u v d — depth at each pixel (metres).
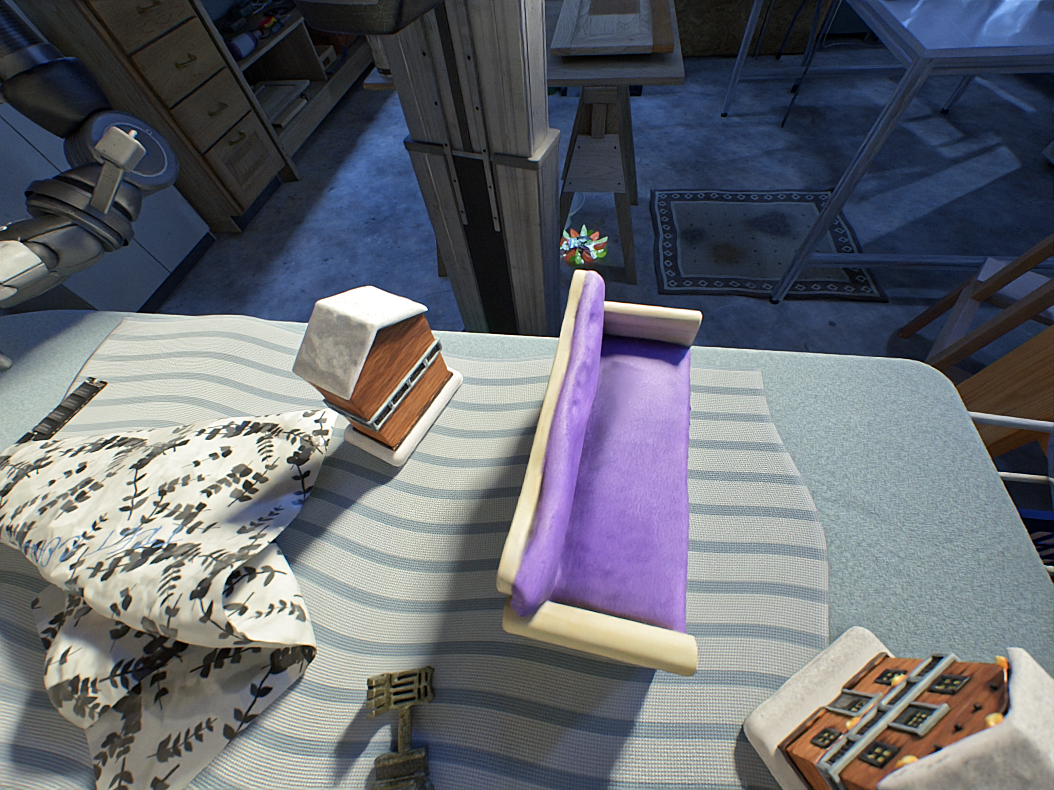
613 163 1.215
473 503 0.267
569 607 0.177
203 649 0.228
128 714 0.215
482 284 0.919
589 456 0.227
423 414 0.287
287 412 0.316
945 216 1.728
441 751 0.201
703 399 0.298
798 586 0.229
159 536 0.232
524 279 0.852
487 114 0.597
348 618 0.235
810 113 2.258
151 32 1.444
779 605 0.224
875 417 0.283
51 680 0.201
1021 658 0.133
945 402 0.285
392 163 2.257
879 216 1.755
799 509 0.251
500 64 0.537
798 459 0.270
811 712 0.188
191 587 0.194
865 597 0.225
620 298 1.592
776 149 2.086
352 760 0.201
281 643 0.196
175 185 1.792
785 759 0.180
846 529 0.245
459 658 0.221
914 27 0.915
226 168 1.775
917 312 1.461
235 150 1.813
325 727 0.209
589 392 0.212
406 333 0.239
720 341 1.448
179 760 0.202
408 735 0.200
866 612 0.221
